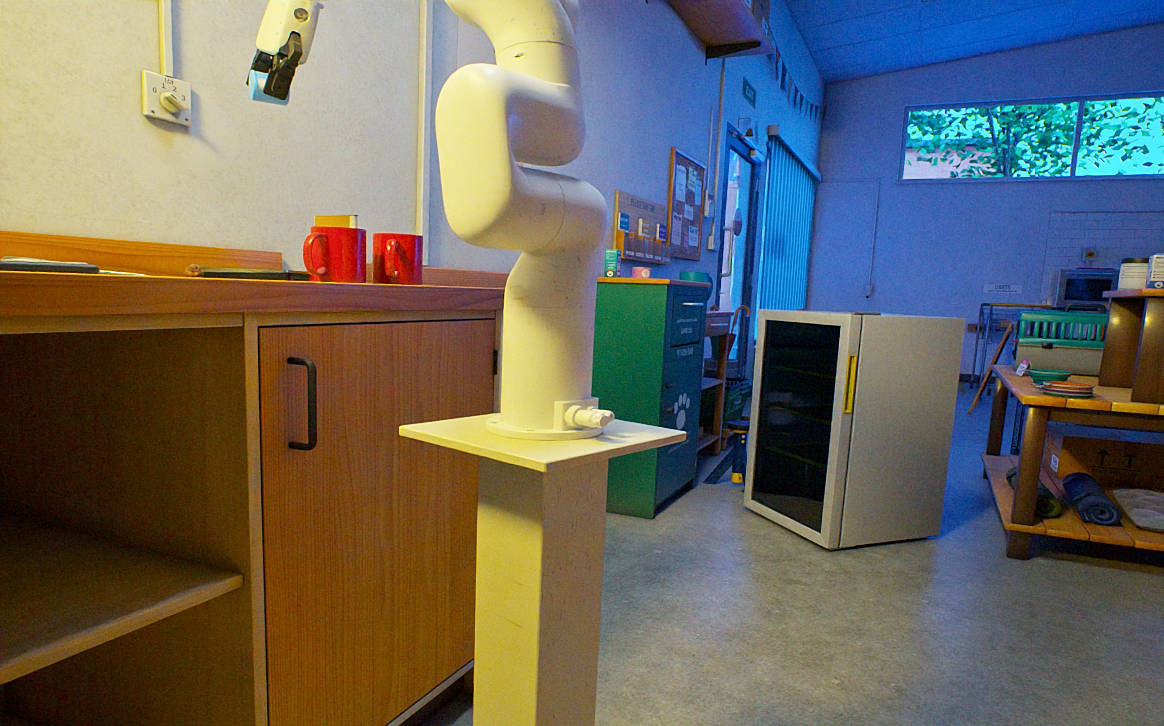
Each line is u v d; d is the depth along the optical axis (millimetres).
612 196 2986
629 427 817
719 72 4158
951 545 2330
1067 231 6862
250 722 871
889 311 7593
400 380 1048
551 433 728
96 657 985
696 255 4069
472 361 1211
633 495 2518
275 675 889
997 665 1554
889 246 7520
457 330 1163
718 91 4177
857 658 1567
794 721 1323
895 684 1464
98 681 990
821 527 2249
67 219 1125
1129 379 2439
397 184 1805
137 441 896
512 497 758
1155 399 2047
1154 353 2035
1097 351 2806
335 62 1581
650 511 2500
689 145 3805
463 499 1228
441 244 1992
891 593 1927
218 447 837
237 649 865
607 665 1504
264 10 1405
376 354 997
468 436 736
